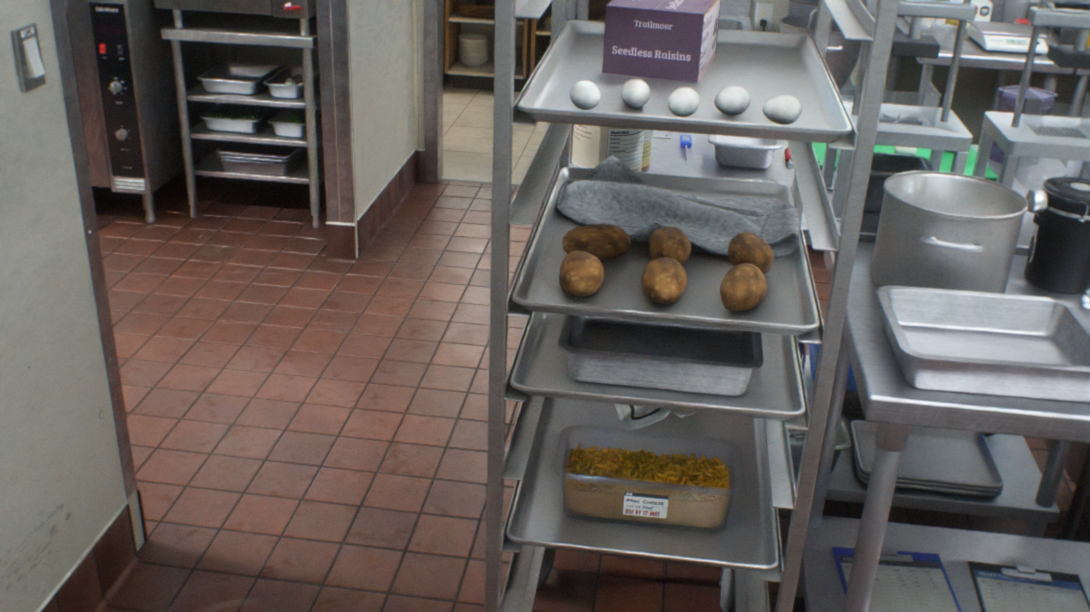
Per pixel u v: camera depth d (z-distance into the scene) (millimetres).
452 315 3871
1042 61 3845
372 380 3426
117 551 2511
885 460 1706
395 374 3466
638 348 1857
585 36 2055
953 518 2873
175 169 4601
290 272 4152
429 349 3627
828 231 1588
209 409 3232
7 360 2022
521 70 6744
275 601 2488
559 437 2153
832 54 4117
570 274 1664
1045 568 2297
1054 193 1934
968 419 1610
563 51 1905
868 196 2312
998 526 2847
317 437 3117
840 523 2417
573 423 2203
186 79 4623
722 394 1725
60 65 2101
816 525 2396
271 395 3319
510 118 1508
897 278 1919
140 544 2640
